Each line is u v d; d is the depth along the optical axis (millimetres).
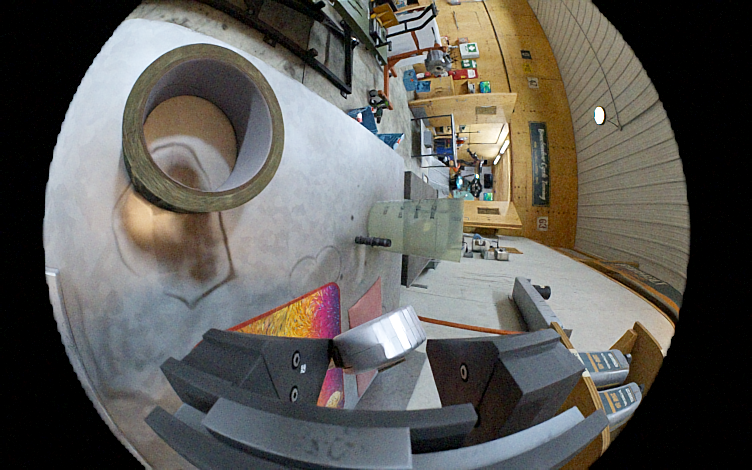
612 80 986
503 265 1534
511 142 3436
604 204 1947
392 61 2101
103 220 57
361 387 383
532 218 3415
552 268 1346
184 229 108
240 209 149
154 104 68
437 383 93
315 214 235
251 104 110
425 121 4016
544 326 463
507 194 5634
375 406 366
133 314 73
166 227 97
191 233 113
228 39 658
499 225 3079
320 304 250
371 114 1811
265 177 116
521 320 670
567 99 2584
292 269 207
